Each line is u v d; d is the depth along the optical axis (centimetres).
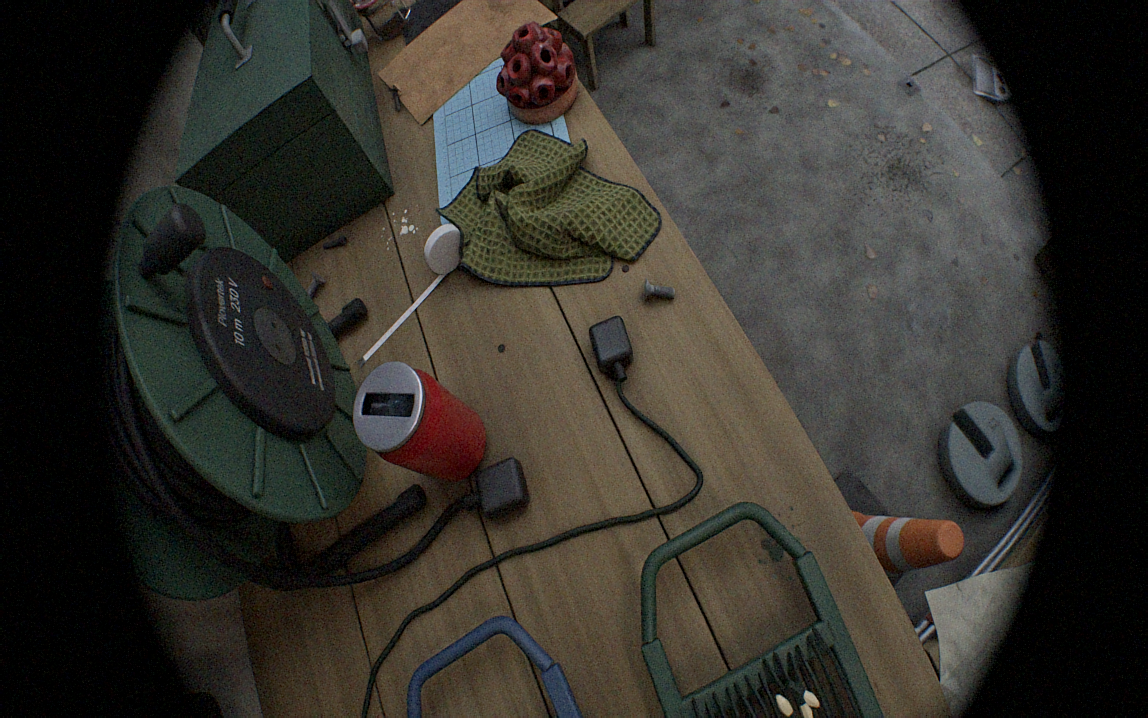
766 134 152.3
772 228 140.2
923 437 112.0
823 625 28.9
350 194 51.5
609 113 168.4
